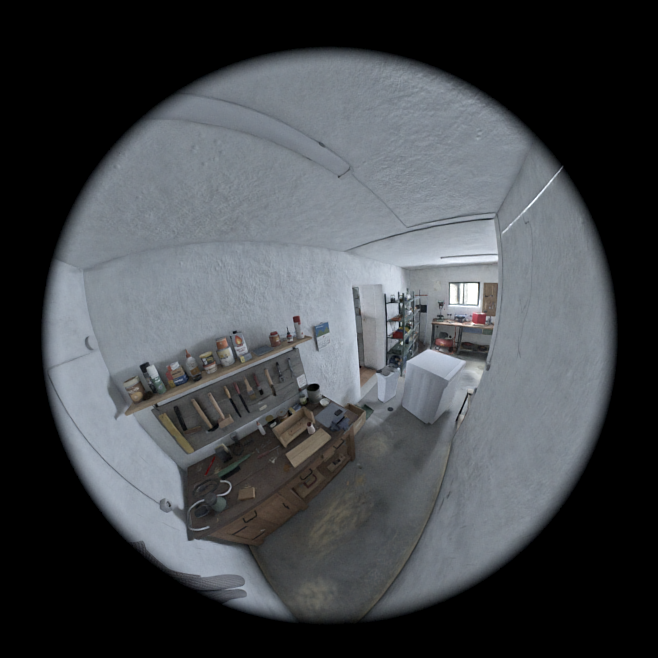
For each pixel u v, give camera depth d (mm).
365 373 3187
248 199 445
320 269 1413
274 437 988
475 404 877
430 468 1016
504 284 558
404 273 3504
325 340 1552
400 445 1409
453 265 2791
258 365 1049
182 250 570
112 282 286
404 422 1729
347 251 1633
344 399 2010
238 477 628
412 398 1806
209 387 783
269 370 1122
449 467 858
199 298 710
